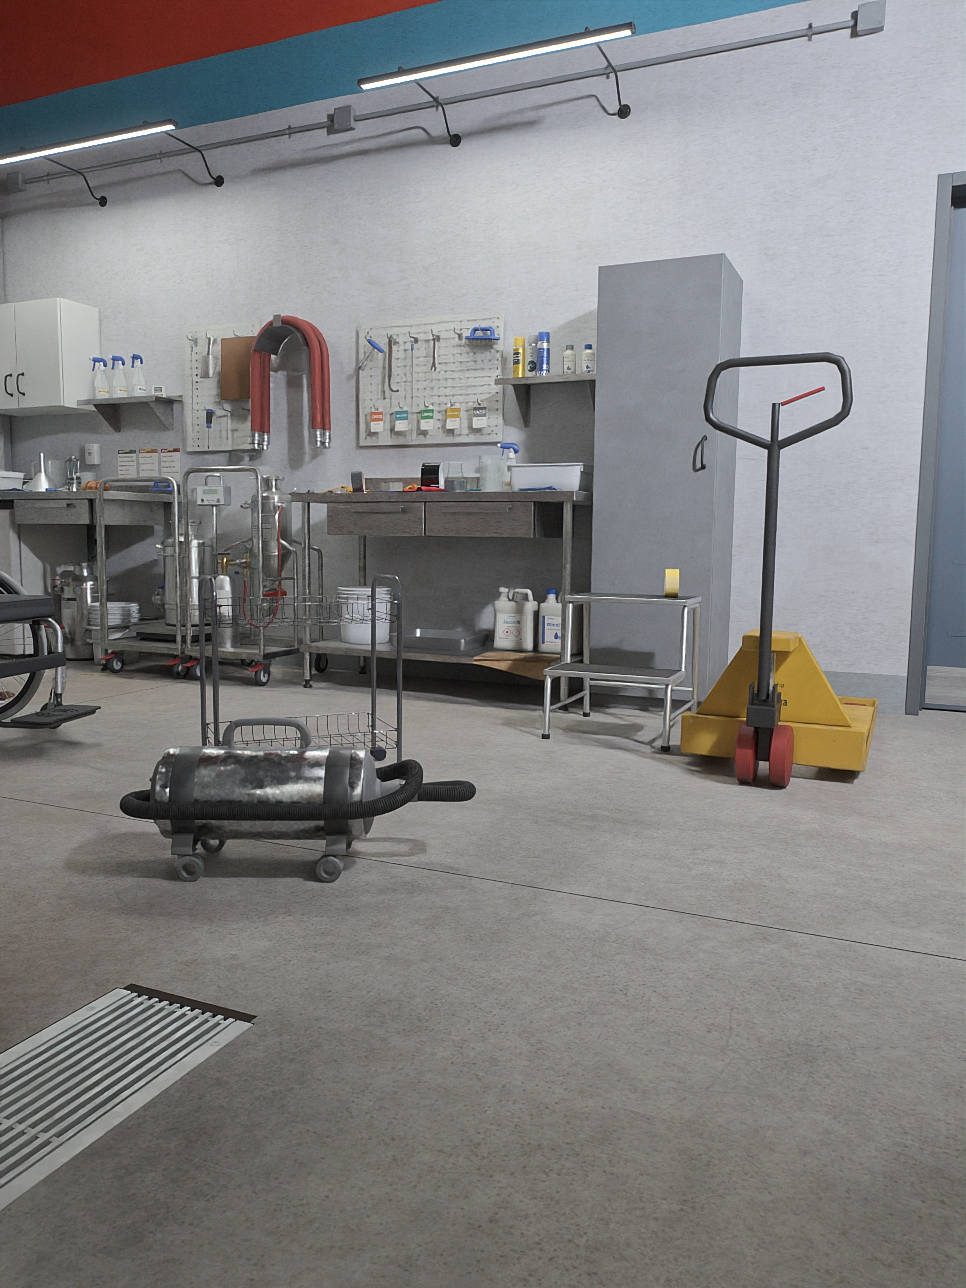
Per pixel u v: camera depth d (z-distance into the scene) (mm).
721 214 4087
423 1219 1029
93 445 5584
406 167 4657
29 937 1727
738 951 1700
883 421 3911
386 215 4726
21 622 3447
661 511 3866
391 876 2052
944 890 2004
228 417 5191
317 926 1788
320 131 4828
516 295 4494
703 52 4031
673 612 3887
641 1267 964
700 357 3744
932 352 3809
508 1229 1015
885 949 1714
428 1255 977
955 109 3700
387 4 4613
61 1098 1240
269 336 4915
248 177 5027
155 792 1996
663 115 4144
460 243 4582
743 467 4153
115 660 4883
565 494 3867
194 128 5134
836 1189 1083
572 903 1912
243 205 5057
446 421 4671
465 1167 1114
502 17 4390
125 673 4900
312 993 1529
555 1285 940
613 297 3859
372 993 1531
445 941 1729
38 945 1694
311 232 4906
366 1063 1329
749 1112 1226
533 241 4435
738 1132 1184
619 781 2860
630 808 2580
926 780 2910
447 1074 1304
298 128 4849
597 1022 1447
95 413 5612
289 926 1787
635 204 4229
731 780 2886
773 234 4011
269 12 4880
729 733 2966
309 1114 1212
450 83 4523
